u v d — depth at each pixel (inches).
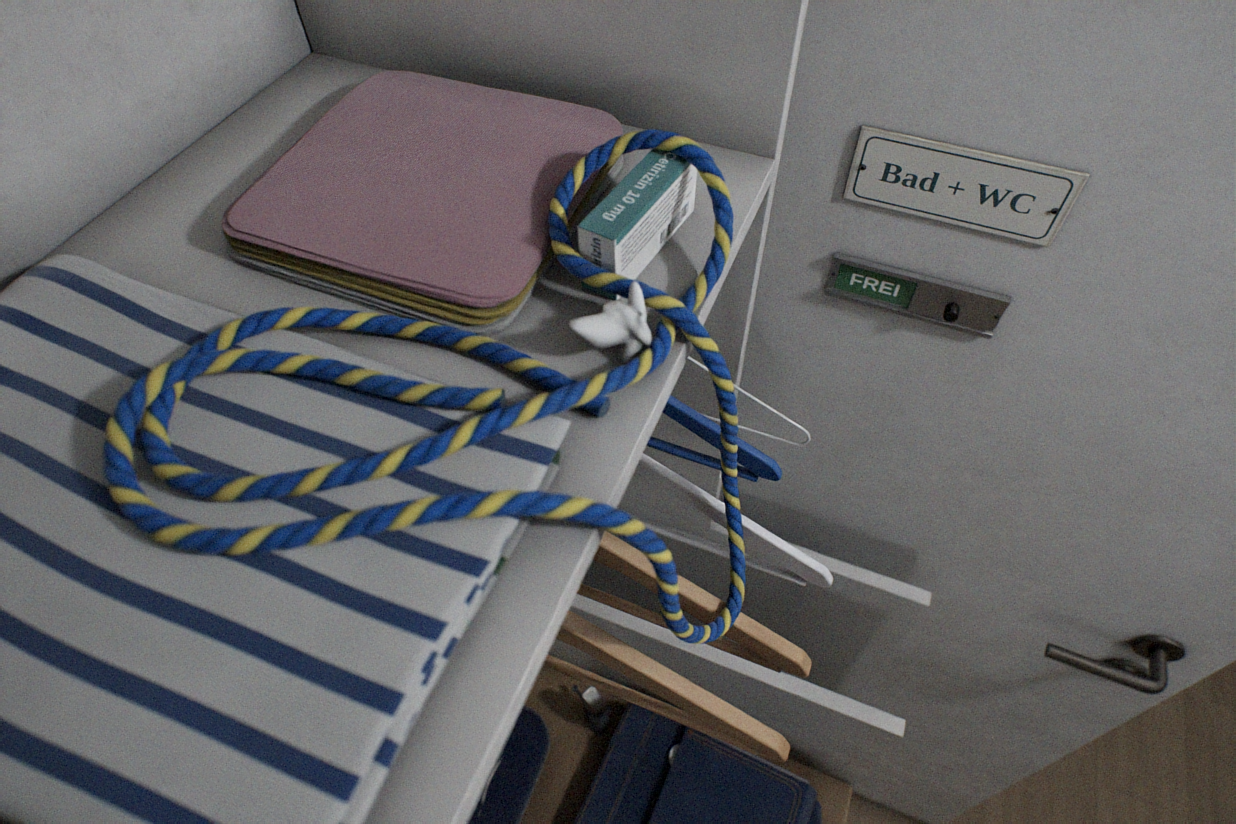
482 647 12.22
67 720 10.88
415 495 13.25
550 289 17.29
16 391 14.67
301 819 10.10
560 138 19.38
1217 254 20.84
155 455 13.23
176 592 12.15
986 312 24.84
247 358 14.52
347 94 20.72
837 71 21.11
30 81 16.61
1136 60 18.20
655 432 32.19
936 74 20.17
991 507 32.21
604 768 36.17
